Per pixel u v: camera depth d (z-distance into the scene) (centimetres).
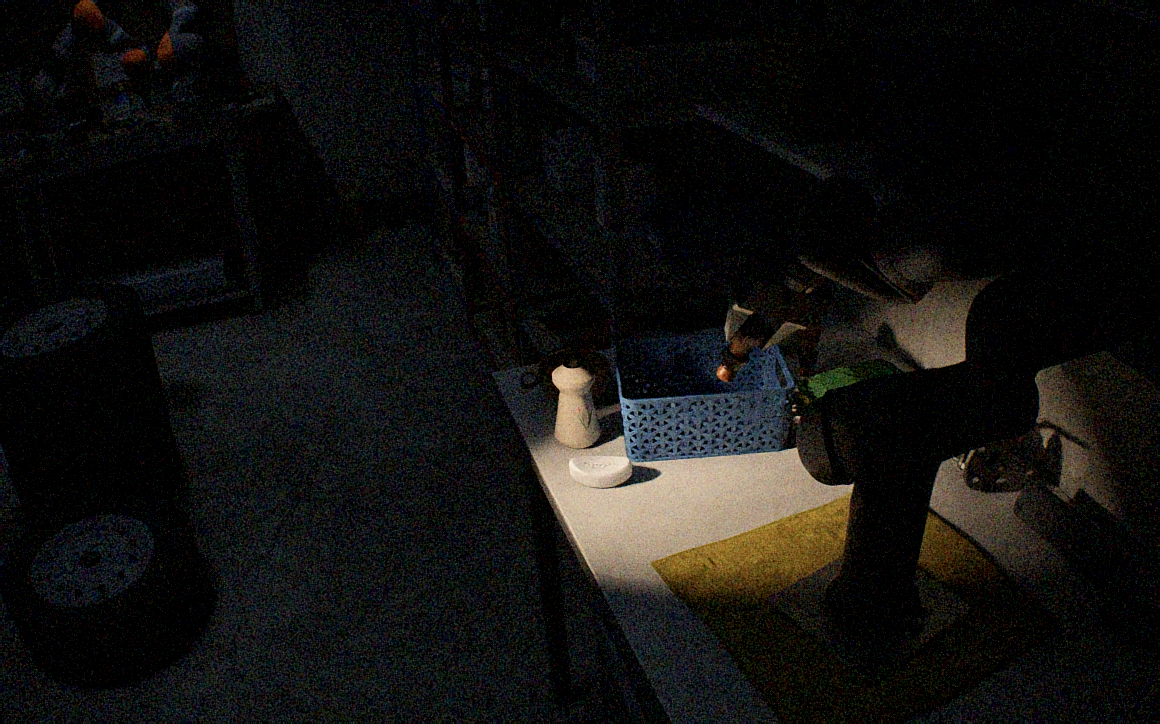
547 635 201.4
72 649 203.5
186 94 378.2
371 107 505.6
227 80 472.3
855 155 132.2
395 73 501.5
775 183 205.7
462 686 217.1
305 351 384.6
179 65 373.1
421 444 316.4
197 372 373.4
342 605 244.9
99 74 442.1
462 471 300.8
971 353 70.7
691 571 121.3
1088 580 109.9
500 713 208.7
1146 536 109.8
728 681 103.7
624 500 137.2
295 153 502.7
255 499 290.9
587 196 240.2
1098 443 119.3
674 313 268.2
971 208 75.5
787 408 142.0
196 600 232.9
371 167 520.4
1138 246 76.2
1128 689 90.5
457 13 316.7
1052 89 106.2
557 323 261.8
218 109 422.5
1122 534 115.2
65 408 245.3
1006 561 116.4
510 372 174.0
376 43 490.7
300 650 228.8
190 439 325.6
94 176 463.3
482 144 294.1
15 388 237.0
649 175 206.4
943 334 155.2
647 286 187.6
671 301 186.5
